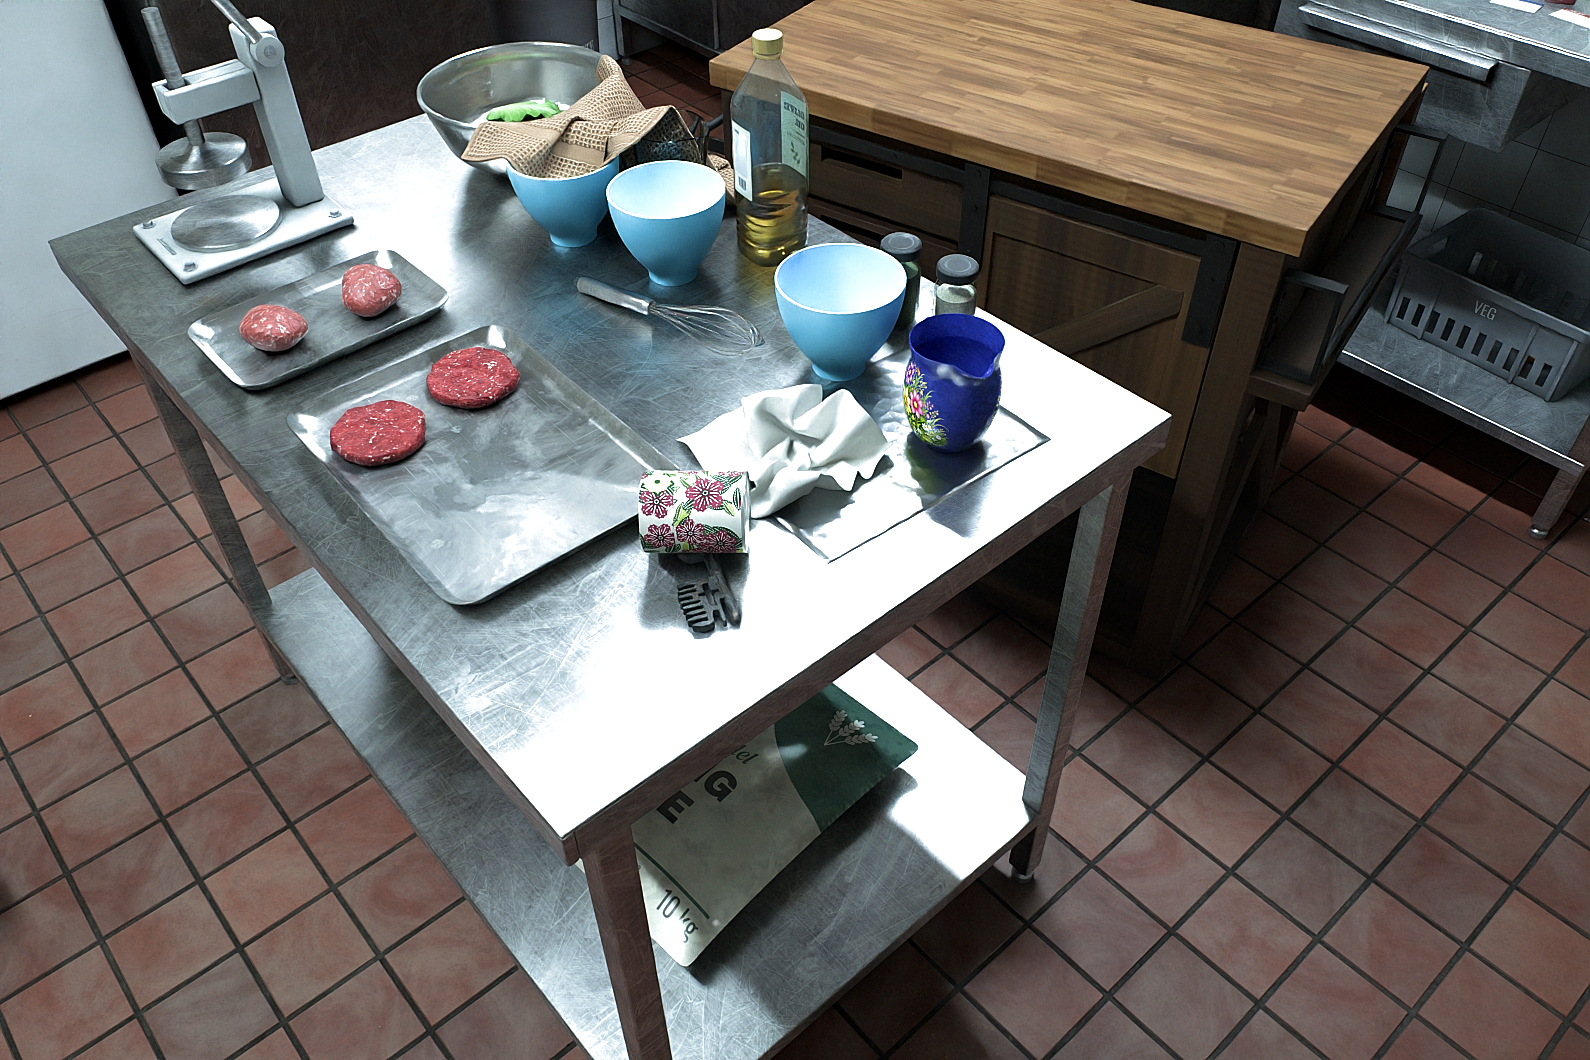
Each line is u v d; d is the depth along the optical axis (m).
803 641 1.092
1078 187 1.717
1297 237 1.578
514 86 1.797
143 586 2.408
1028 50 1.980
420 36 2.824
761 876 1.637
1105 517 1.375
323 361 1.389
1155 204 1.665
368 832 1.999
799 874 1.710
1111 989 1.796
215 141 1.546
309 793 2.055
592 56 1.751
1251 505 2.453
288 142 1.577
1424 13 2.129
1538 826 1.983
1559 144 2.665
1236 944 1.842
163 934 1.873
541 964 1.618
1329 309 1.851
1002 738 2.121
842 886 1.696
